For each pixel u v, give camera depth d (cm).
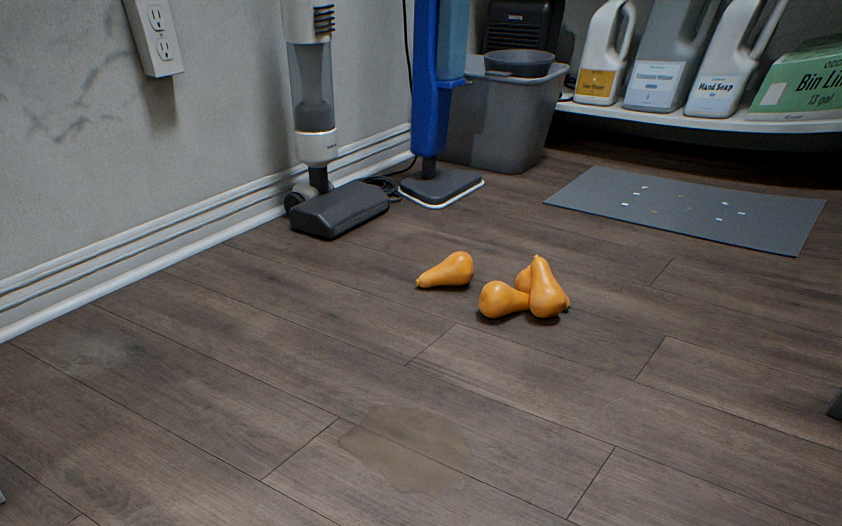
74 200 110.0
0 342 107.2
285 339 107.5
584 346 105.0
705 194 158.9
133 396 95.2
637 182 166.1
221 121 128.1
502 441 86.6
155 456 84.7
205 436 87.9
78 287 116.6
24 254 106.9
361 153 168.4
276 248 136.0
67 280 114.2
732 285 121.7
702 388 95.7
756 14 151.2
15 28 94.8
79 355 104.0
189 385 97.3
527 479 80.8
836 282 121.8
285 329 110.1
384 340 107.1
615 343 105.6
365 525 74.9
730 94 156.8
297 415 91.5
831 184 161.0
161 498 78.7
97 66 104.2
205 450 85.6
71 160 106.6
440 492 79.1
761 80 178.4
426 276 118.9
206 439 87.4
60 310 114.2
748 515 75.7
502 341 106.5
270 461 83.8
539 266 109.0
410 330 109.6
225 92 125.9
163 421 90.5
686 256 131.8
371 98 163.2
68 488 80.2
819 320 111.1
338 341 107.0
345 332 109.2
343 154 162.5
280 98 138.2
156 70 108.7
